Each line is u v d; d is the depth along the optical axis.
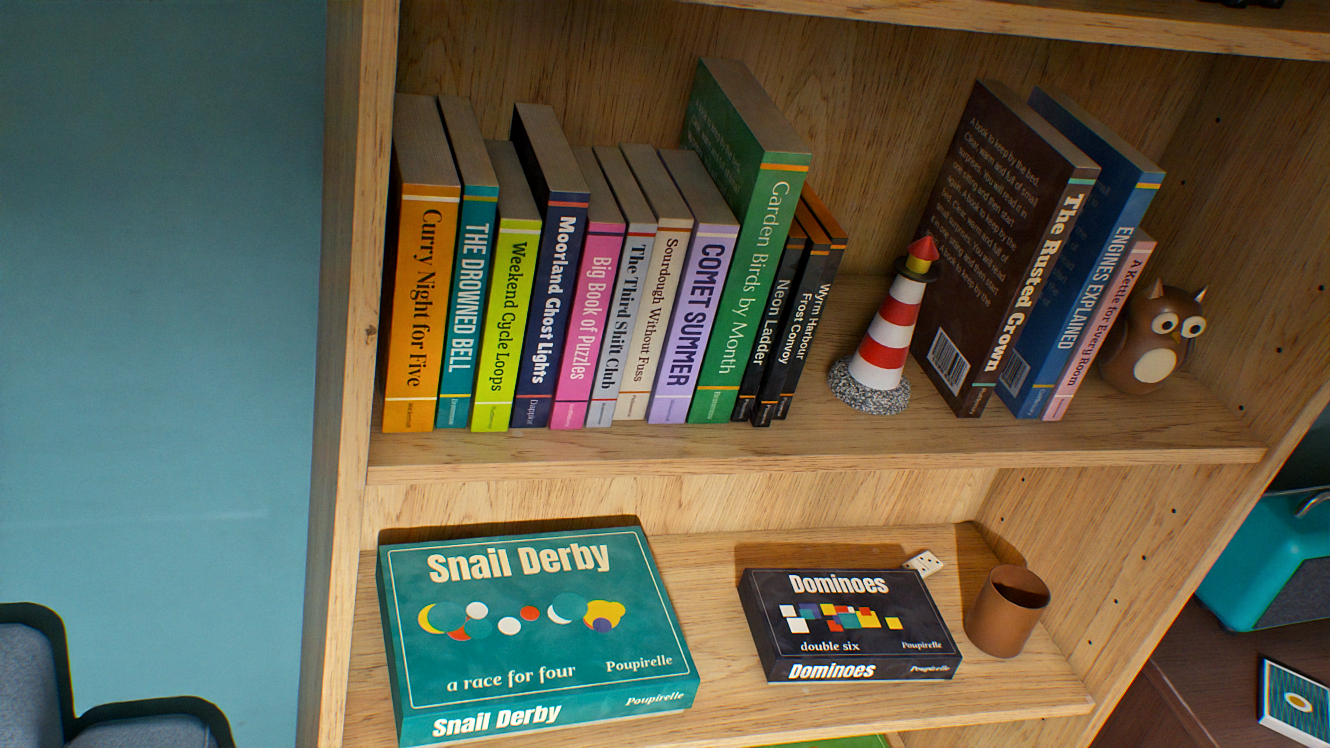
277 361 1.056
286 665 1.307
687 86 0.958
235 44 0.876
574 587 1.128
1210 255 1.081
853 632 1.170
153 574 1.175
